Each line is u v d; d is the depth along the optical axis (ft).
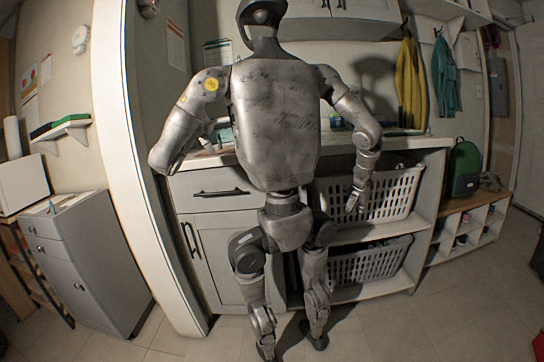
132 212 2.074
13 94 2.267
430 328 2.130
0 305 1.833
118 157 1.891
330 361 2.161
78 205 2.132
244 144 1.322
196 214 2.434
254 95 1.219
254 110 1.246
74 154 2.674
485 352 1.199
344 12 2.367
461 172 3.018
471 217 3.440
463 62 3.026
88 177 2.786
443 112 3.513
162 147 1.226
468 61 2.992
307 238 1.735
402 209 2.720
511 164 4.722
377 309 2.878
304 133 1.419
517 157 3.978
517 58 2.921
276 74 1.236
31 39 1.925
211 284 2.770
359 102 1.481
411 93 3.332
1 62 1.711
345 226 2.830
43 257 1.905
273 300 2.826
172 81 2.804
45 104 2.396
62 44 2.077
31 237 1.811
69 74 2.264
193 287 2.811
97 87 1.669
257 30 2.793
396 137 2.266
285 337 2.704
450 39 3.038
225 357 2.391
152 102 2.270
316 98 1.400
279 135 1.348
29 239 1.835
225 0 3.198
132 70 1.764
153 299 3.434
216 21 3.342
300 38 3.274
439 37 2.933
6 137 1.846
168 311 2.564
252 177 1.541
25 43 1.927
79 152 2.661
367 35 3.024
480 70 3.003
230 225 2.460
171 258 2.323
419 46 3.270
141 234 2.155
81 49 2.060
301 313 3.146
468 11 2.078
